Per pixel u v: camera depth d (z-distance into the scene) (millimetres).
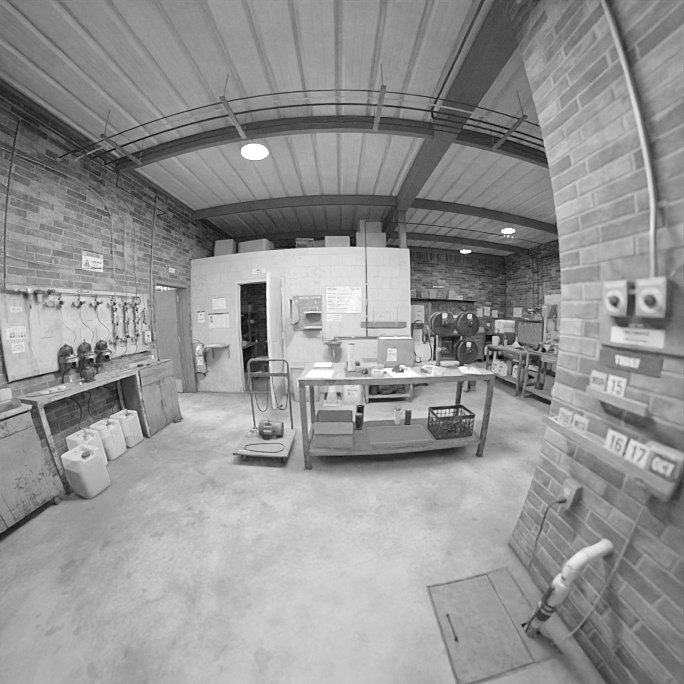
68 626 456
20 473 844
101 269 2011
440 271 7209
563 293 864
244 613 765
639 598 347
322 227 5545
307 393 3949
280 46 1061
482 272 7232
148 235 2748
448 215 4511
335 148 2501
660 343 436
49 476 1044
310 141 2332
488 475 1835
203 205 3648
